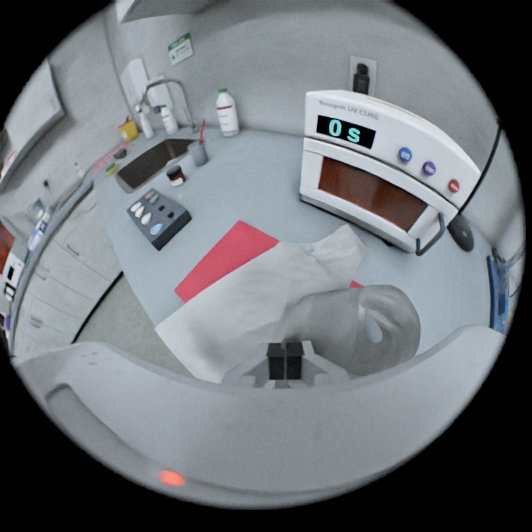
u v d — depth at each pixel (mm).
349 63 206
